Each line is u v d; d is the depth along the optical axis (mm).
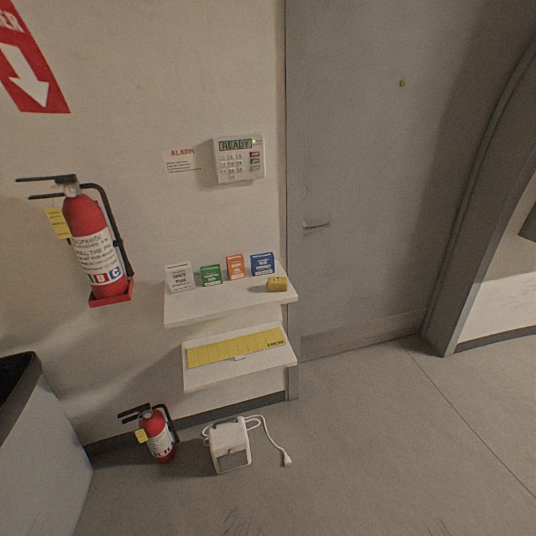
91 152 882
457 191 1577
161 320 1256
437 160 1448
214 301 1047
